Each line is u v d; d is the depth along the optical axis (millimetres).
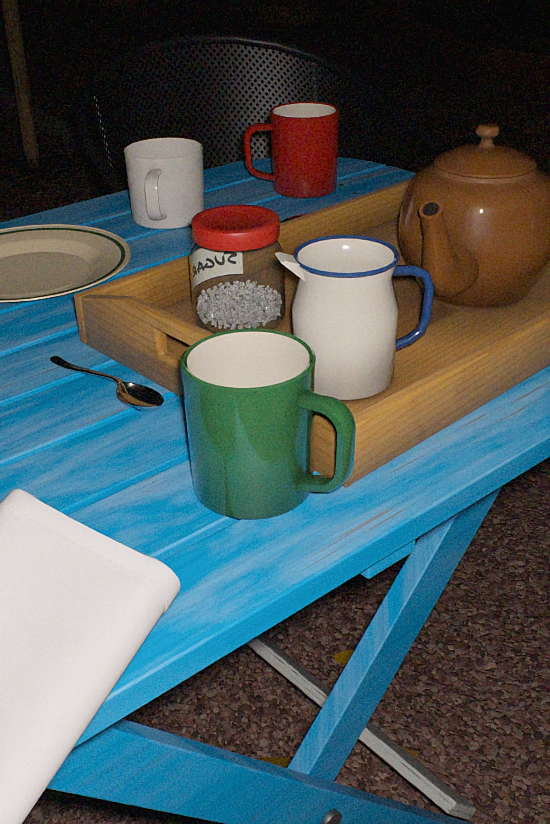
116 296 763
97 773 611
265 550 574
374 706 865
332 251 718
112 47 6119
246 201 1138
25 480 643
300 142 1102
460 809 1081
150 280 839
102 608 434
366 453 628
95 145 1503
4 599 438
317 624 1544
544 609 1562
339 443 559
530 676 1440
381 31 6087
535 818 1230
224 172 1242
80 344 819
